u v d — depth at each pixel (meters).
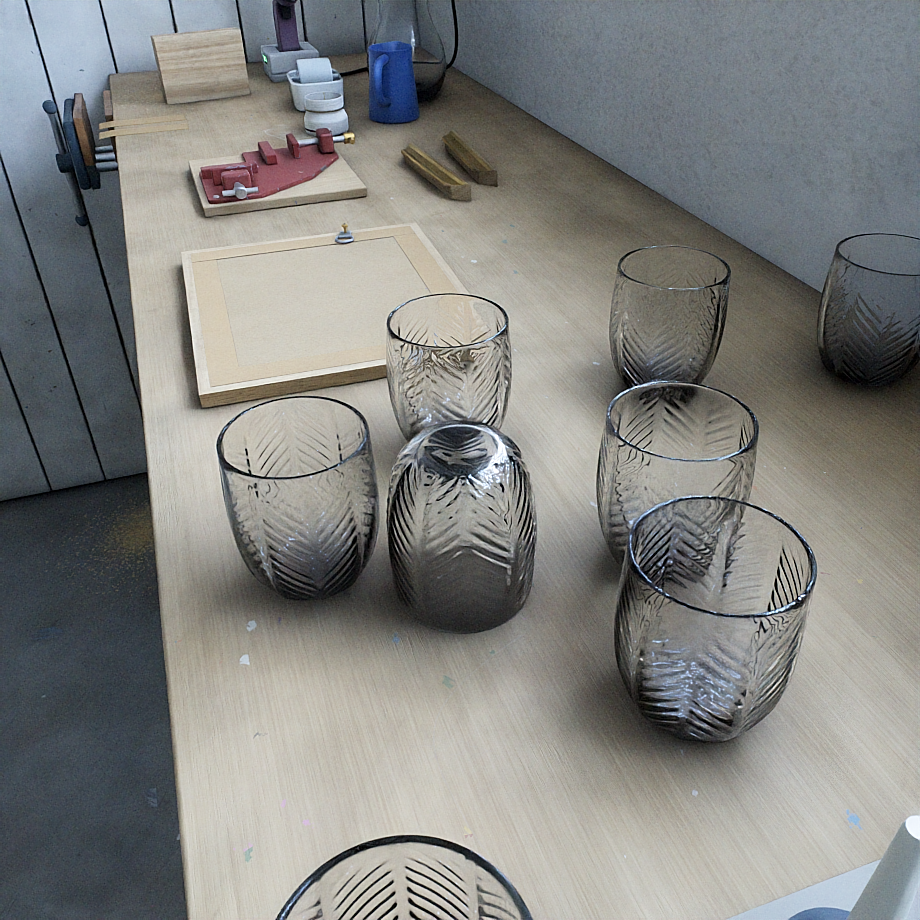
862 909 0.246
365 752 0.422
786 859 0.375
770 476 0.595
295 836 0.387
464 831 0.388
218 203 1.027
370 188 1.100
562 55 1.238
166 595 0.513
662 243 0.935
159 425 0.662
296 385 0.693
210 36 1.438
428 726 0.434
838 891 0.363
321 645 0.478
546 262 0.900
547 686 0.452
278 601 0.507
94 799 1.422
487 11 1.462
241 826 0.392
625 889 0.365
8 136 1.663
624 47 1.078
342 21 1.745
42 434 2.005
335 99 1.269
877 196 0.745
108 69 1.657
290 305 0.799
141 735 1.521
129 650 1.681
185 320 0.806
